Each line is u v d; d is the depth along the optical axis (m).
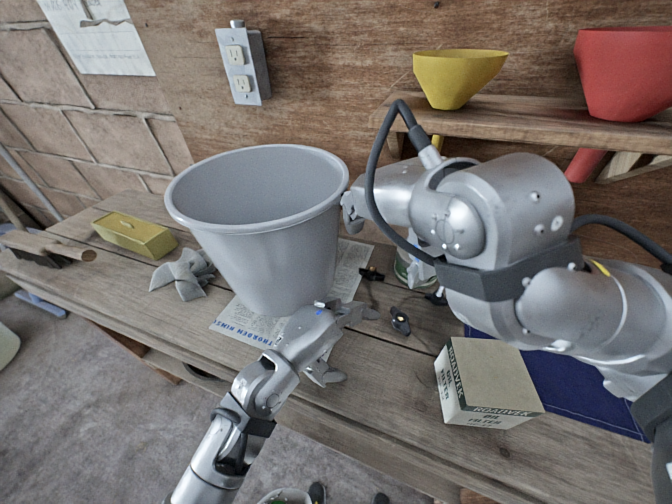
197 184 0.429
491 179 0.113
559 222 0.114
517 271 0.114
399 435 0.348
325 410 0.397
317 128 0.524
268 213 0.568
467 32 0.354
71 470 0.971
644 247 0.163
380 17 0.376
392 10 0.366
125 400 1.150
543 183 0.111
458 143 0.449
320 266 0.418
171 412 1.109
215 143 0.646
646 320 0.126
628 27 0.289
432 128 0.299
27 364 1.287
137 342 0.954
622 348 0.130
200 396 1.154
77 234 0.698
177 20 0.481
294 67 0.463
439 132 0.299
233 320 0.480
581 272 0.122
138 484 0.936
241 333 0.459
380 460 0.738
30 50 0.733
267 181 0.525
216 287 0.543
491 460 0.319
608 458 0.318
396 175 0.183
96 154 0.955
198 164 0.428
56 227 0.726
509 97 0.368
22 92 0.871
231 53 0.433
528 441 0.333
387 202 0.184
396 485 0.916
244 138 0.605
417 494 0.897
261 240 0.317
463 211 0.120
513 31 0.338
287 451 0.997
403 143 0.483
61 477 0.957
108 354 1.315
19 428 1.079
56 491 0.928
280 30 0.432
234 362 0.421
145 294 0.534
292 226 0.318
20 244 0.567
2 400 1.163
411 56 0.393
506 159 0.124
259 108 0.540
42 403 1.149
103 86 0.726
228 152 0.464
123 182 1.018
